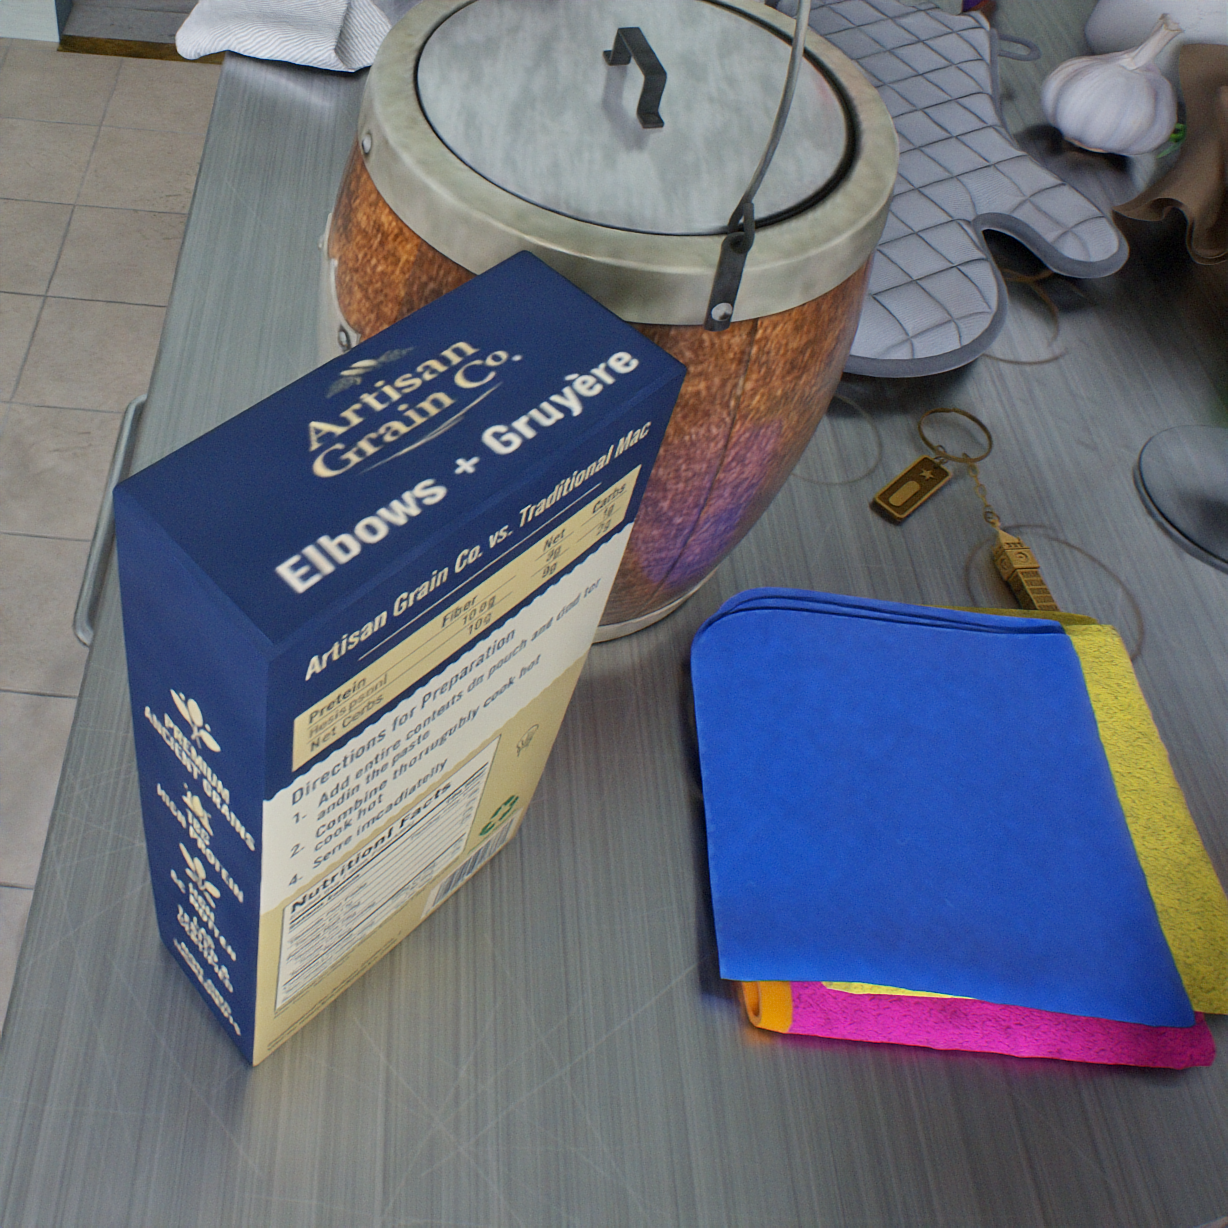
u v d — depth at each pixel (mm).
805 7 268
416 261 346
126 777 400
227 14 699
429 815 299
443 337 246
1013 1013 353
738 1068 349
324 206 599
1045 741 396
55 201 1926
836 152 346
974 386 534
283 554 209
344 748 237
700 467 355
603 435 233
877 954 347
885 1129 340
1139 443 515
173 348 531
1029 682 410
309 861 261
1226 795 411
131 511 215
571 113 354
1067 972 347
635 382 239
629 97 360
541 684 298
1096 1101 347
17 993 356
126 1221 319
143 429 500
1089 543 479
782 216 327
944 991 343
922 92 636
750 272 315
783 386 346
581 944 370
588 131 348
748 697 408
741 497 376
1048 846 373
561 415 232
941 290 534
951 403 527
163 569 214
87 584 560
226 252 574
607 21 388
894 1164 335
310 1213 322
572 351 244
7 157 1995
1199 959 357
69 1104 337
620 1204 326
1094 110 626
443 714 262
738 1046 353
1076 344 554
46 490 1547
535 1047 351
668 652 439
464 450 226
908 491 488
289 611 201
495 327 248
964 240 558
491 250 325
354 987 360
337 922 303
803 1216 326
